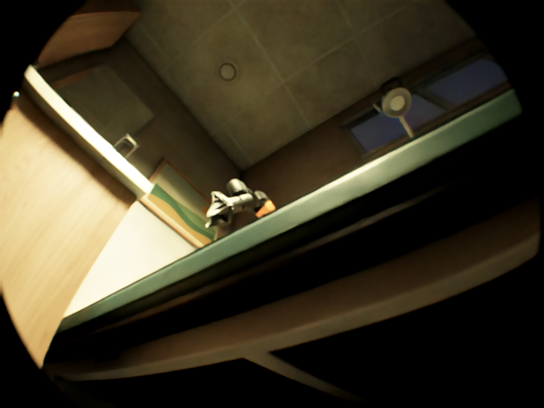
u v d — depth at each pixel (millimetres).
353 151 1450
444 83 1452
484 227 155
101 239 358
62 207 323
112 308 319
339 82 1779
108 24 1051
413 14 1448
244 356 233
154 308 264
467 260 150
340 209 194
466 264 148
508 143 144
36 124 329
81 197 357
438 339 307
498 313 270
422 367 391
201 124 1996
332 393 352
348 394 361
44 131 339
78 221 337
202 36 1584
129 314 296
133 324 274
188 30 1558
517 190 146
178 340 265
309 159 1698
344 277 200
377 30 1539
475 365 437
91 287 742
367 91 1814
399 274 174
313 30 1560
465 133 164
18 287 231
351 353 324
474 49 1394
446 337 304
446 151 165
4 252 231
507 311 270
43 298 253
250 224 263
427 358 359
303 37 1590
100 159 409
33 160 308
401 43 1582
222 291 222
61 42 823
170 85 1796
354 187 199
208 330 249
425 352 338
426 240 177
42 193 304
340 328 192
